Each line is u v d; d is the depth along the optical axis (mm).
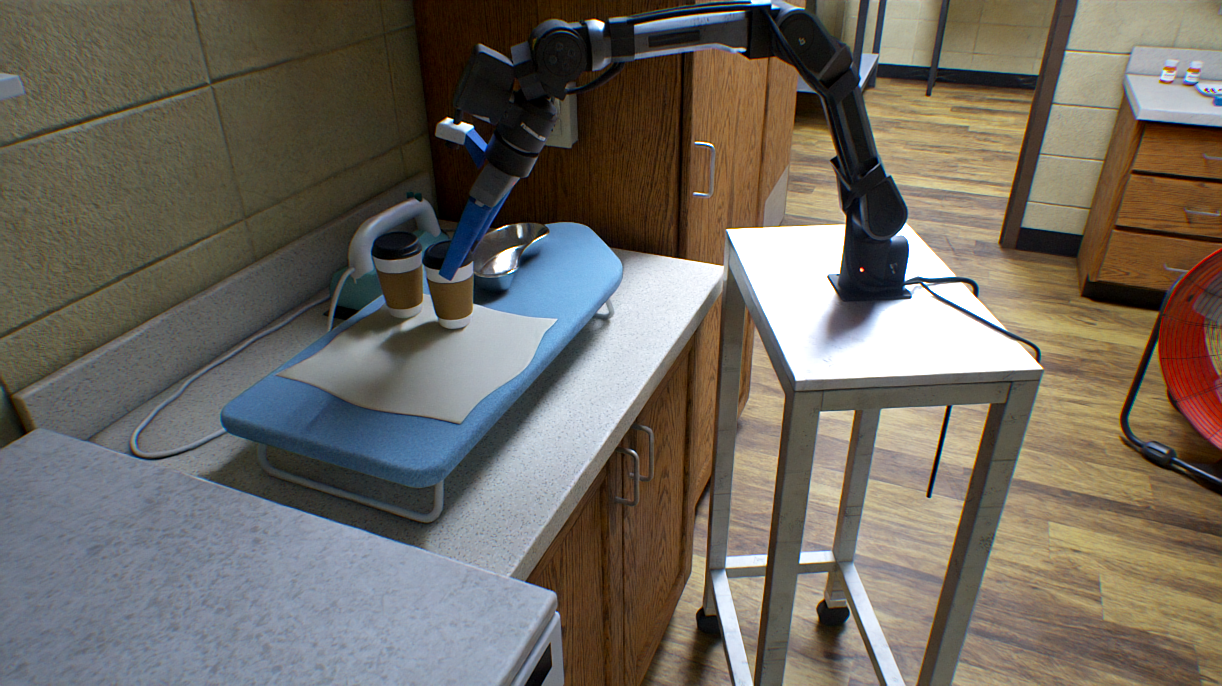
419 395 996
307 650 681
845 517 1722
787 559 1167
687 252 1617
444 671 662
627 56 963
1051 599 1959
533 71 940
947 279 1233
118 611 717
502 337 1112
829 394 1031
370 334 1120
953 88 6009
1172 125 2803
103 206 1070
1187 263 2969
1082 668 1795
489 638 689
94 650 682
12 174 960
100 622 707
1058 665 1802
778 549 1156
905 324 1131
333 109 1422
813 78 982
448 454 904
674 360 1314
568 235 1402
